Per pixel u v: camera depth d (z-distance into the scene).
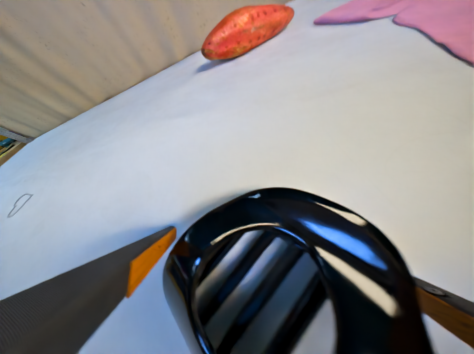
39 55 0.464
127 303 0.079
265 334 0.053
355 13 0.182
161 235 0.070
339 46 0.161
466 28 0.105
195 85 0.275
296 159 0.094
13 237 0.177
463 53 0.093
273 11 0.227
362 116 0.095
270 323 0.055
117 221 0.123
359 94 0.107
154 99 0.328
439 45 0.107
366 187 0.070
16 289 0.119
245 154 0.114
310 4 0.319
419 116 0.081
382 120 0.088
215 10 0.433
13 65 0.481
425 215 0.057
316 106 0.117
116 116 0.369
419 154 0.070
